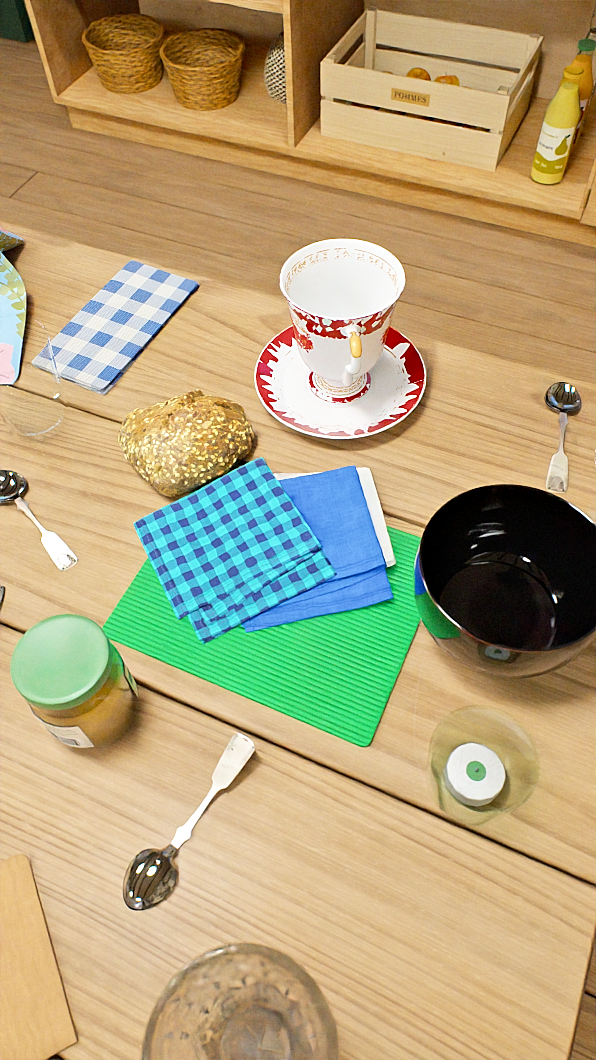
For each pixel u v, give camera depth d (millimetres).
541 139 1864
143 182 2223
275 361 710
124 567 606
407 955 449
